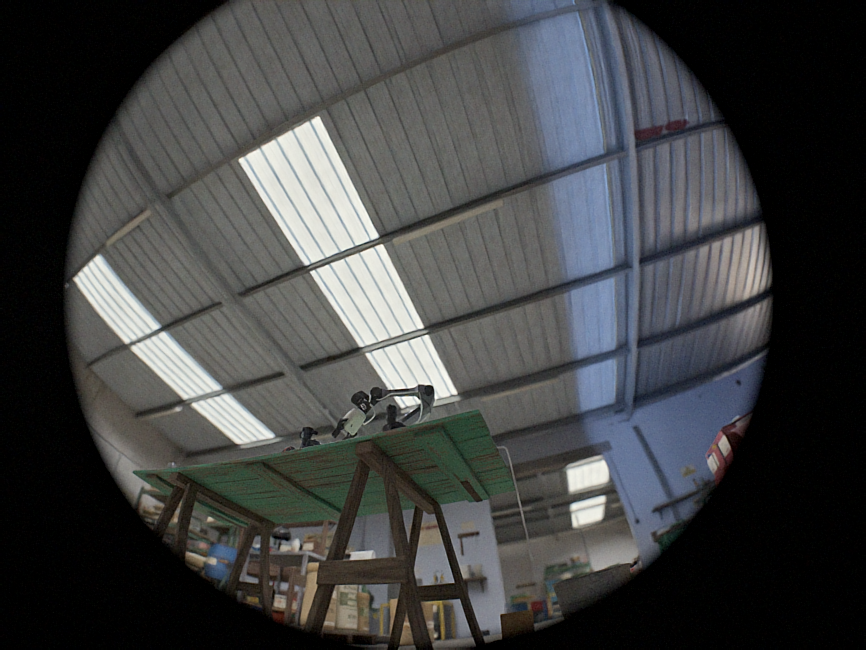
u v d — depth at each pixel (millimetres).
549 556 10016
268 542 1608
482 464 1268
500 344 4542
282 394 5138
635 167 2959
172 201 3279
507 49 2541
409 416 1438
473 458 1232
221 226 3469
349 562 843
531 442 5771
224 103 2749
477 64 2642
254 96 2755
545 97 2761
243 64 2564
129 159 2728
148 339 4300
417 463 1242
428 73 2665
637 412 5354
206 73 2577
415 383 4972
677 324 4344
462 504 5376
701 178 3140
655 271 3849
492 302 4082
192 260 3259
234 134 2943
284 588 5103
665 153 2993
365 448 1097
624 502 4382
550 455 5447
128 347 4407
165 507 1264
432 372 4831
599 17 2315
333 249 3653
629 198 3202
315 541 3205
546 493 7732
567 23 2389
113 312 4183
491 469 1303
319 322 4287
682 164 3046
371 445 1099
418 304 4097
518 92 2743
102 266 3730
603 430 5386
